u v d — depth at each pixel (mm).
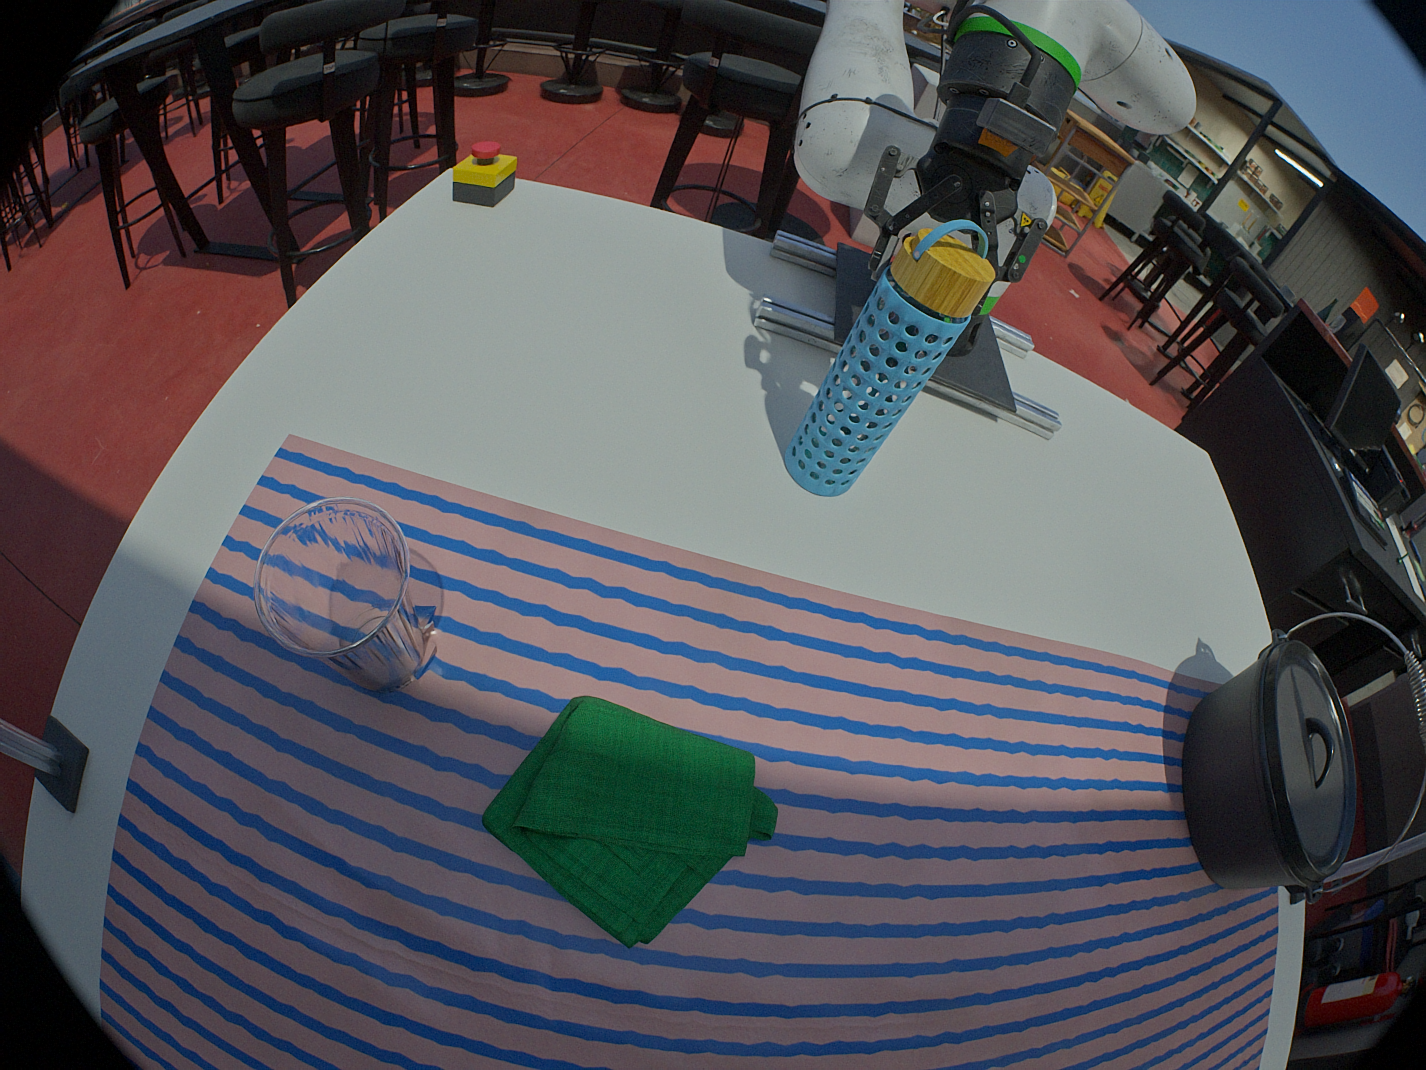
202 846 220
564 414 501
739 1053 265
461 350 507
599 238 668
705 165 2523
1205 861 417
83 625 242
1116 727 492
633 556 446
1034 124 262
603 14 2709
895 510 555
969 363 684
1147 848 423
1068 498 661
